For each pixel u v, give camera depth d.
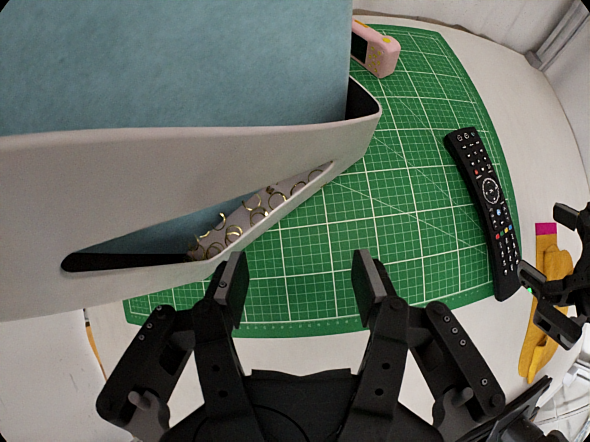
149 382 0.052
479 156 0.195
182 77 0.073
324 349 0.224
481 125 0.218
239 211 0.241
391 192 0.229
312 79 0.128
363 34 0.192
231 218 0.242
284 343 0.230
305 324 0.227
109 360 0.266
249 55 0.084
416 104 0.235
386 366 0.054
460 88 0.227
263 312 0.235
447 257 0.212
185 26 0.051
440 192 0.221
